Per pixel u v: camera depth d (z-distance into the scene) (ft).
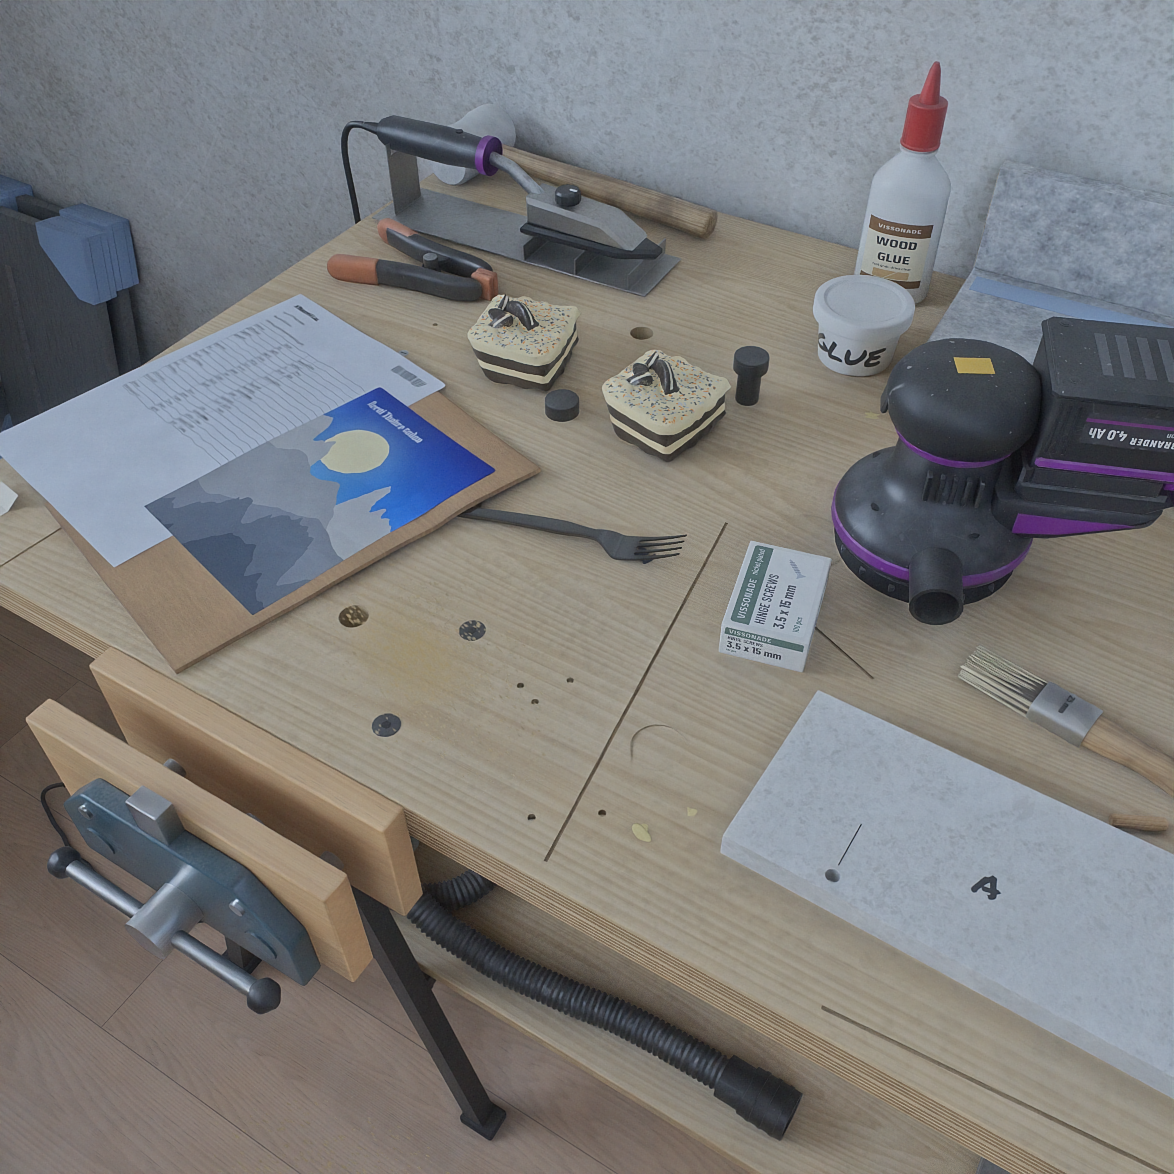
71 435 2.882
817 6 3.183
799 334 3.187
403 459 2.778
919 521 2.371
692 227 3.531
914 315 3.251
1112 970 1.806
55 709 2.269
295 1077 4.523
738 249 3.520
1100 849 1.960
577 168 3.689
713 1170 4.270
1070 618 2.420
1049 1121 1.702
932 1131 3.431
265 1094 4.477
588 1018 3.604
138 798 2.075
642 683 2.308
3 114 5.562
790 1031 1.845
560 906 2.017
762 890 1.975
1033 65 2.986
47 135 5.480
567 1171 4.271
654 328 3.214
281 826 2.346
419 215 3.658
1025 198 2.996
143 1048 4.609
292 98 4.470
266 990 2.118
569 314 3.028
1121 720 2.228
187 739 2.314
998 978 1.798
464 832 2.061
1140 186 3.034
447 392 3.007
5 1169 4.291
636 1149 4.324
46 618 2.504
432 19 3.890
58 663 6.059
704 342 3.163
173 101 4.849
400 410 2.917
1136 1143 1.679
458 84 4.004
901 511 2.390
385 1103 4.450
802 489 2.721
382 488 2.702
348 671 2.331
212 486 2.712
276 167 4.769
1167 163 2.964
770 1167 3.363
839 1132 3.431
